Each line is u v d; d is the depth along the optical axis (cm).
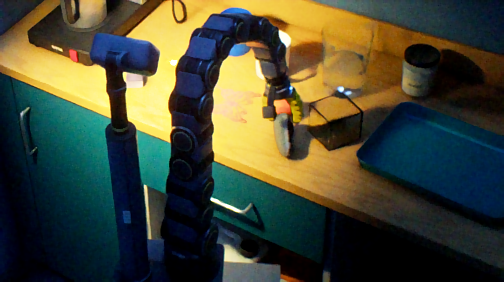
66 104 226.3
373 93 206.6
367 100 205.0
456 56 205.0
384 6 211.3
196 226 165.1
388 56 215.8
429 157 188.9
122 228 165.6
